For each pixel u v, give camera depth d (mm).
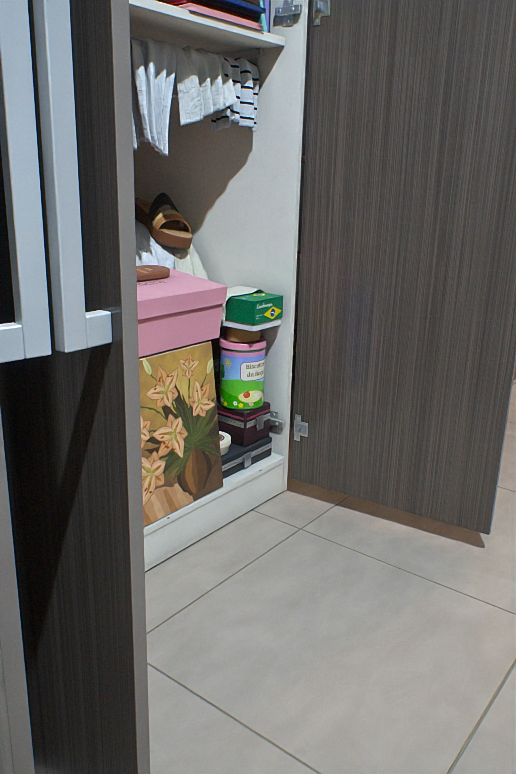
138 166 1630
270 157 1390
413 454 1369
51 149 394
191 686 973
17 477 573
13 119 376
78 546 543
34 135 386
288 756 860
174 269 1458
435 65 1167
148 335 1175
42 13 373
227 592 1195
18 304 407
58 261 414
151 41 1130
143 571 521
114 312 453
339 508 1511
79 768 626
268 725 908
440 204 1220
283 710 934
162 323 1194
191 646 1056
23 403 542
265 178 1409
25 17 367
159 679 985
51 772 661
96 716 587
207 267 1565
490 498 1305
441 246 1237
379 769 845
